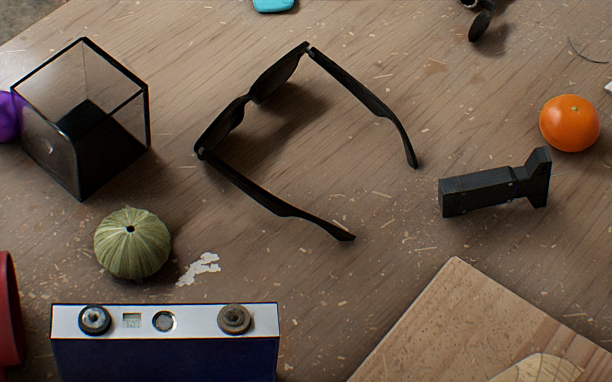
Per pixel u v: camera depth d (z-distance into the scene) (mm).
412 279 822
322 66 928
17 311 753
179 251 816
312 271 817
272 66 903
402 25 1013
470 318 784
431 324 777
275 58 967
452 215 864
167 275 800
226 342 672
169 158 877
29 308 763
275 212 833
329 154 898
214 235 830
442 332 773
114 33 966
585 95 976
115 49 953
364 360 754
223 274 806
